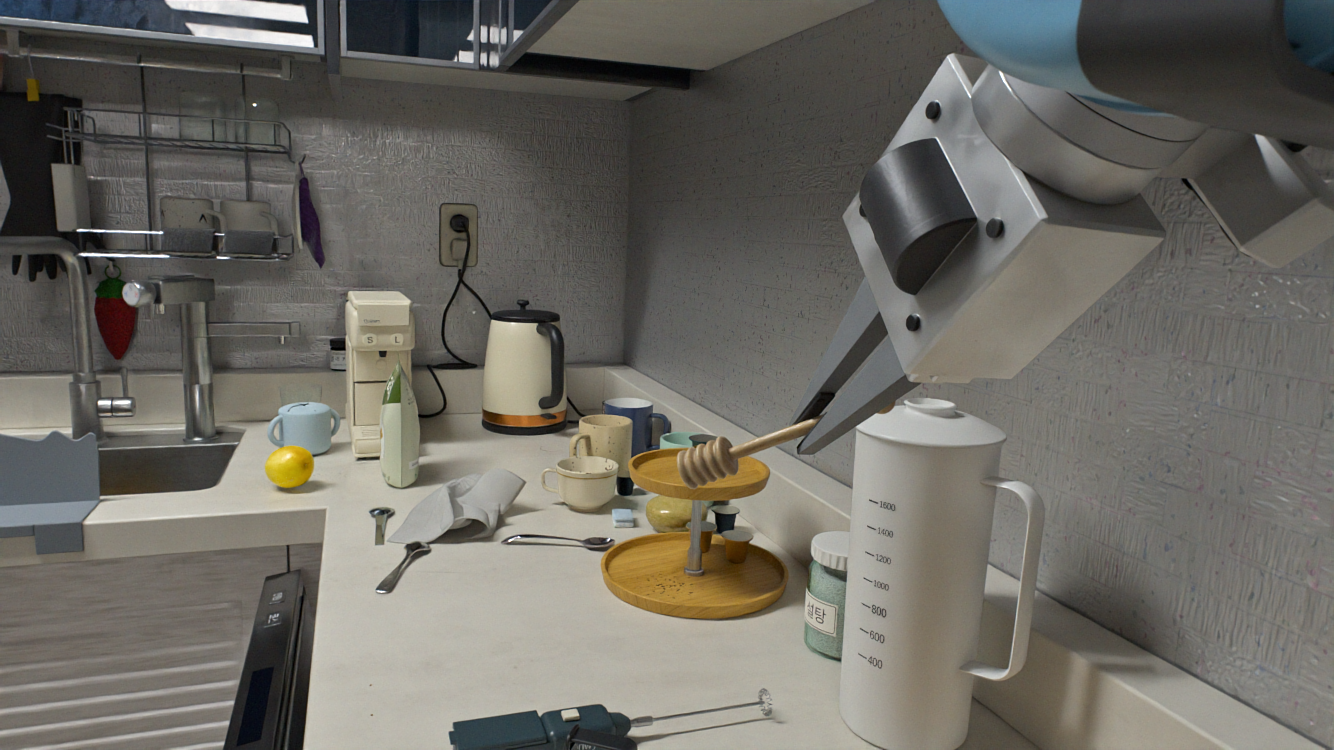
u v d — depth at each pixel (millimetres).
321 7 1277
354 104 1624
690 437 974
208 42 1237
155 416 1544
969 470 608
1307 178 255
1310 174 263
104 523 1063
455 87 1678
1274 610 549
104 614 1100
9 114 1411
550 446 1500
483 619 840
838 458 1044
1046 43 95
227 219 1458
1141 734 573
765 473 917
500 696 705
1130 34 85
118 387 1517
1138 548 644
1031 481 745
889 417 641
